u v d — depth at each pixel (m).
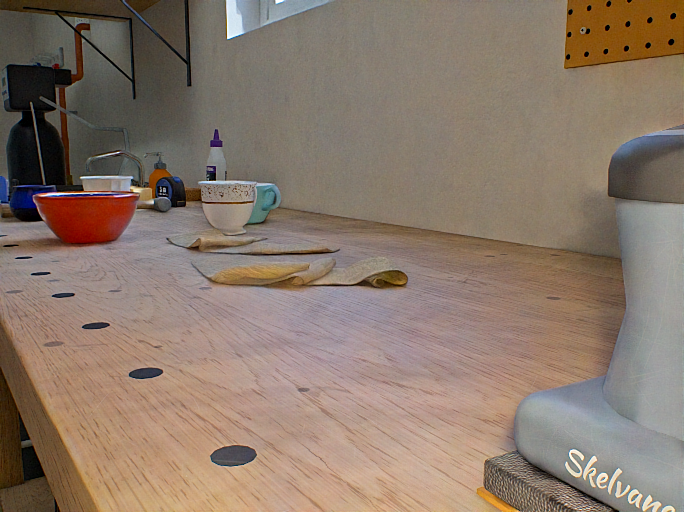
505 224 0.918
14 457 1.546
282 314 0.502
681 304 0.191
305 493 0.239
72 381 0.355
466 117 0.965
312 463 0.262
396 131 1.107
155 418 0.306
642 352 0.204
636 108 0.739
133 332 0.452
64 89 3.144
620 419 0.205
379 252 0.810
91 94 2.904
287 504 0.231
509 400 0.328
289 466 0.259
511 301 0.545
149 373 0.367
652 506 0.183
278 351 0.409
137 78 2.311
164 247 0.852
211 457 0.266
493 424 0.299
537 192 0.866
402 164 1.100
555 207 0.844
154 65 2.143
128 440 0.283
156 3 2.076
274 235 0.974
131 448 0.275
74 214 0.856
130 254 0.794
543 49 0.839
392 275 0.643
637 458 0.188
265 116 1.508
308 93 1.339
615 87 0.759
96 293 0.576
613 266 0.711
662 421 0.195
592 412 0.211
